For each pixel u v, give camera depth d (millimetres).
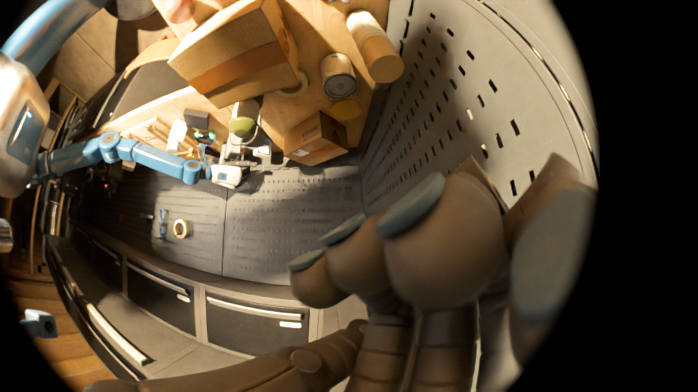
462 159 162
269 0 234
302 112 666
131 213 1071
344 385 125
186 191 1022
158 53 488
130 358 222
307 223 819
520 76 52
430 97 221
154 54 485
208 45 249
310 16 316
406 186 348
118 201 1159
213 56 273
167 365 282
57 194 1139
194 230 915
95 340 240
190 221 941
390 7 254
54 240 728
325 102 606
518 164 72
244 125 469
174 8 215
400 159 378
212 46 252
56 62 661
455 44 127
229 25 218
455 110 165
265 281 749
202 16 297
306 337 467
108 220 1117
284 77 331
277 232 830
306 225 817
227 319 537
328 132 637
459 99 152
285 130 788
